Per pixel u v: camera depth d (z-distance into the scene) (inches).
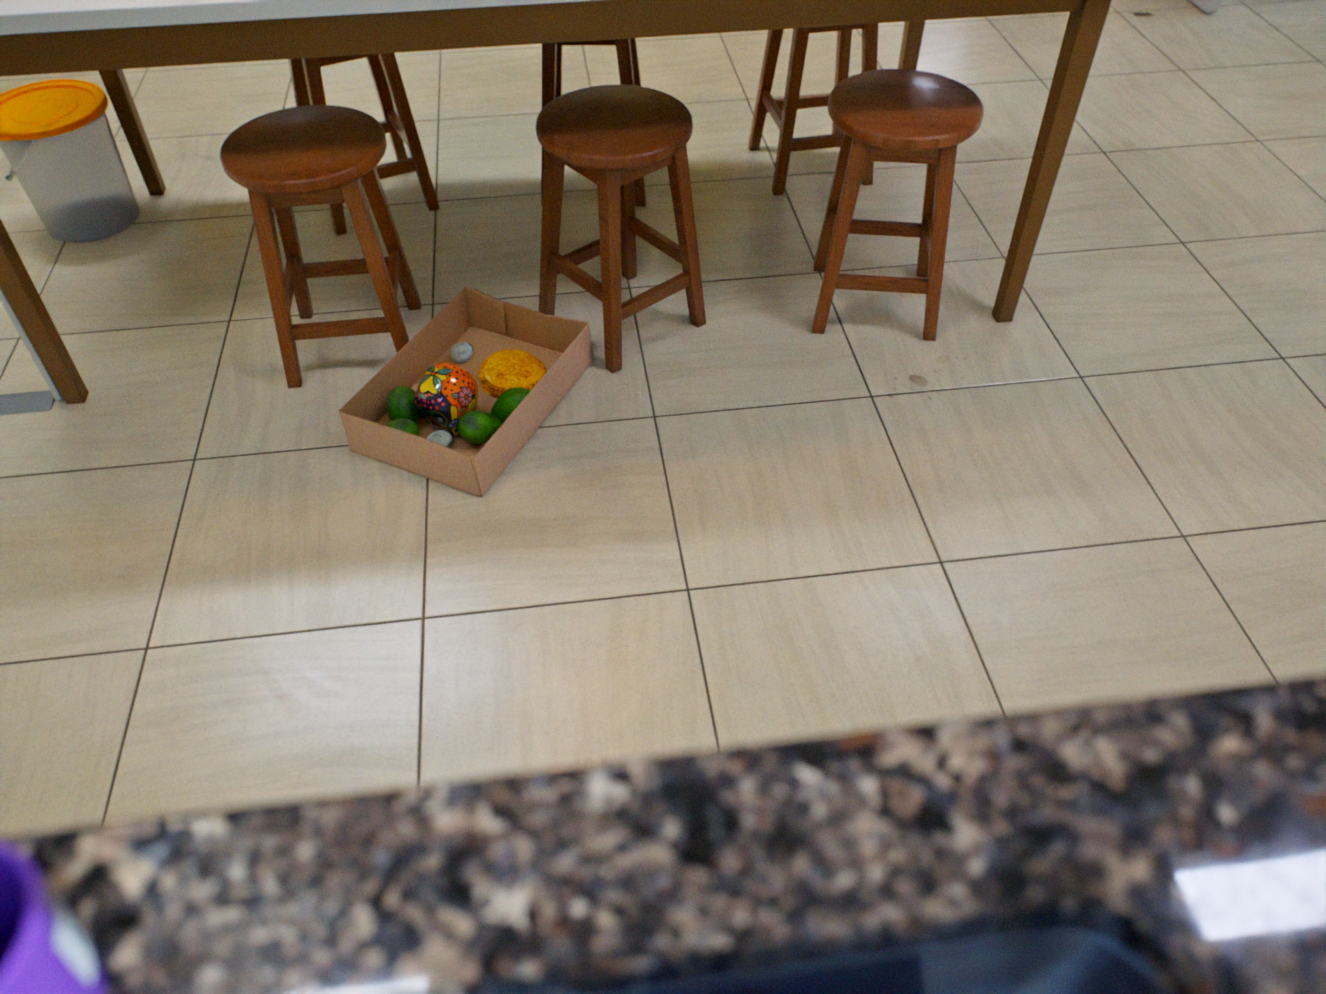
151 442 80.68
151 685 65.26
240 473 78.27
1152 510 75.19
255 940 19.37
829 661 66.25
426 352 85.37
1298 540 73.12
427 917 19.65
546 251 86.04
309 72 91.01
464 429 77.94
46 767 61.34
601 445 80.20
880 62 126.95
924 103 79.26
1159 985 20.02
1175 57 127.50
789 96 99.04
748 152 111.72
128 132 101.22
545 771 21.75
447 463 75.53
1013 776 21.61
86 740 62.58
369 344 89.04
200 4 62.29
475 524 74.57
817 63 126.84
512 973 18.94
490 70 125.97
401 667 66.09
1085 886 20.00
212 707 64.12
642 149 74.55
